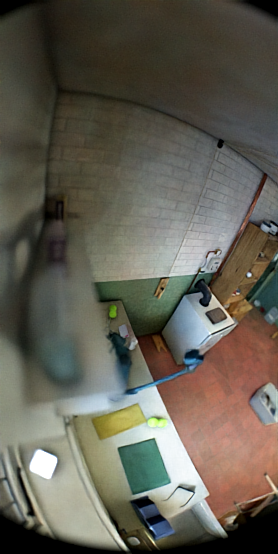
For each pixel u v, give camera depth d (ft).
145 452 1.925
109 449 1.892
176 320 6.659
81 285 1.741
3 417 0.395
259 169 3.727
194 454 3.328
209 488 1.961
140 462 1.730
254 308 10.899
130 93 1.610
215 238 4.938
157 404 2.862
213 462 2.951
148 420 2.474
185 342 6.084
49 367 0.727
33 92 0.703
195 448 3.540
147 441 2.129
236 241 5.331
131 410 2.663
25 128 0.858
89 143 2.301
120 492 1.115
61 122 1.897
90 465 1.526
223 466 2.723
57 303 0.777
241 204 4.395
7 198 0.847
